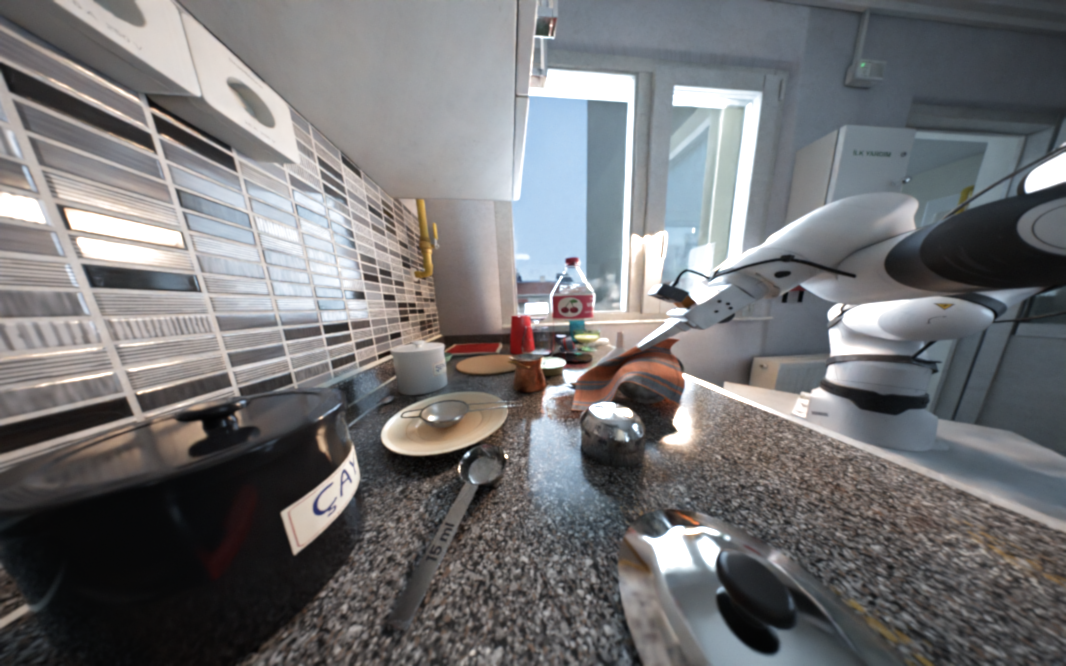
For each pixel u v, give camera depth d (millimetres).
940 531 137
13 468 81
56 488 71
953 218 184
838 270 251
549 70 766
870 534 137
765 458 204
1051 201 158
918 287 210
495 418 271
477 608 108
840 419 449
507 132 346
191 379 187
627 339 937
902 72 849
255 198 244
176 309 181
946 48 849
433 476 193
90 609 73
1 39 123
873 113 866
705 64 801
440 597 112
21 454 121
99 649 75
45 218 132
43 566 68
